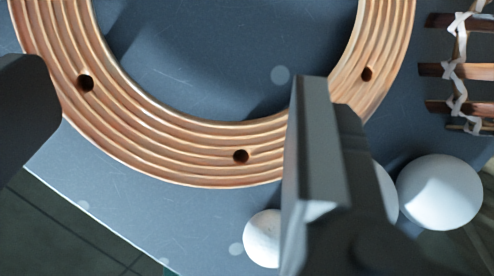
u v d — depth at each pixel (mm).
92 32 157
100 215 207
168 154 187
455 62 207
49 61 155
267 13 196
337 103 63
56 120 77
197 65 195
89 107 166
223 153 196
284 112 199
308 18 204
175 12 182
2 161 60
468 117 229
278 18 199
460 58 208
